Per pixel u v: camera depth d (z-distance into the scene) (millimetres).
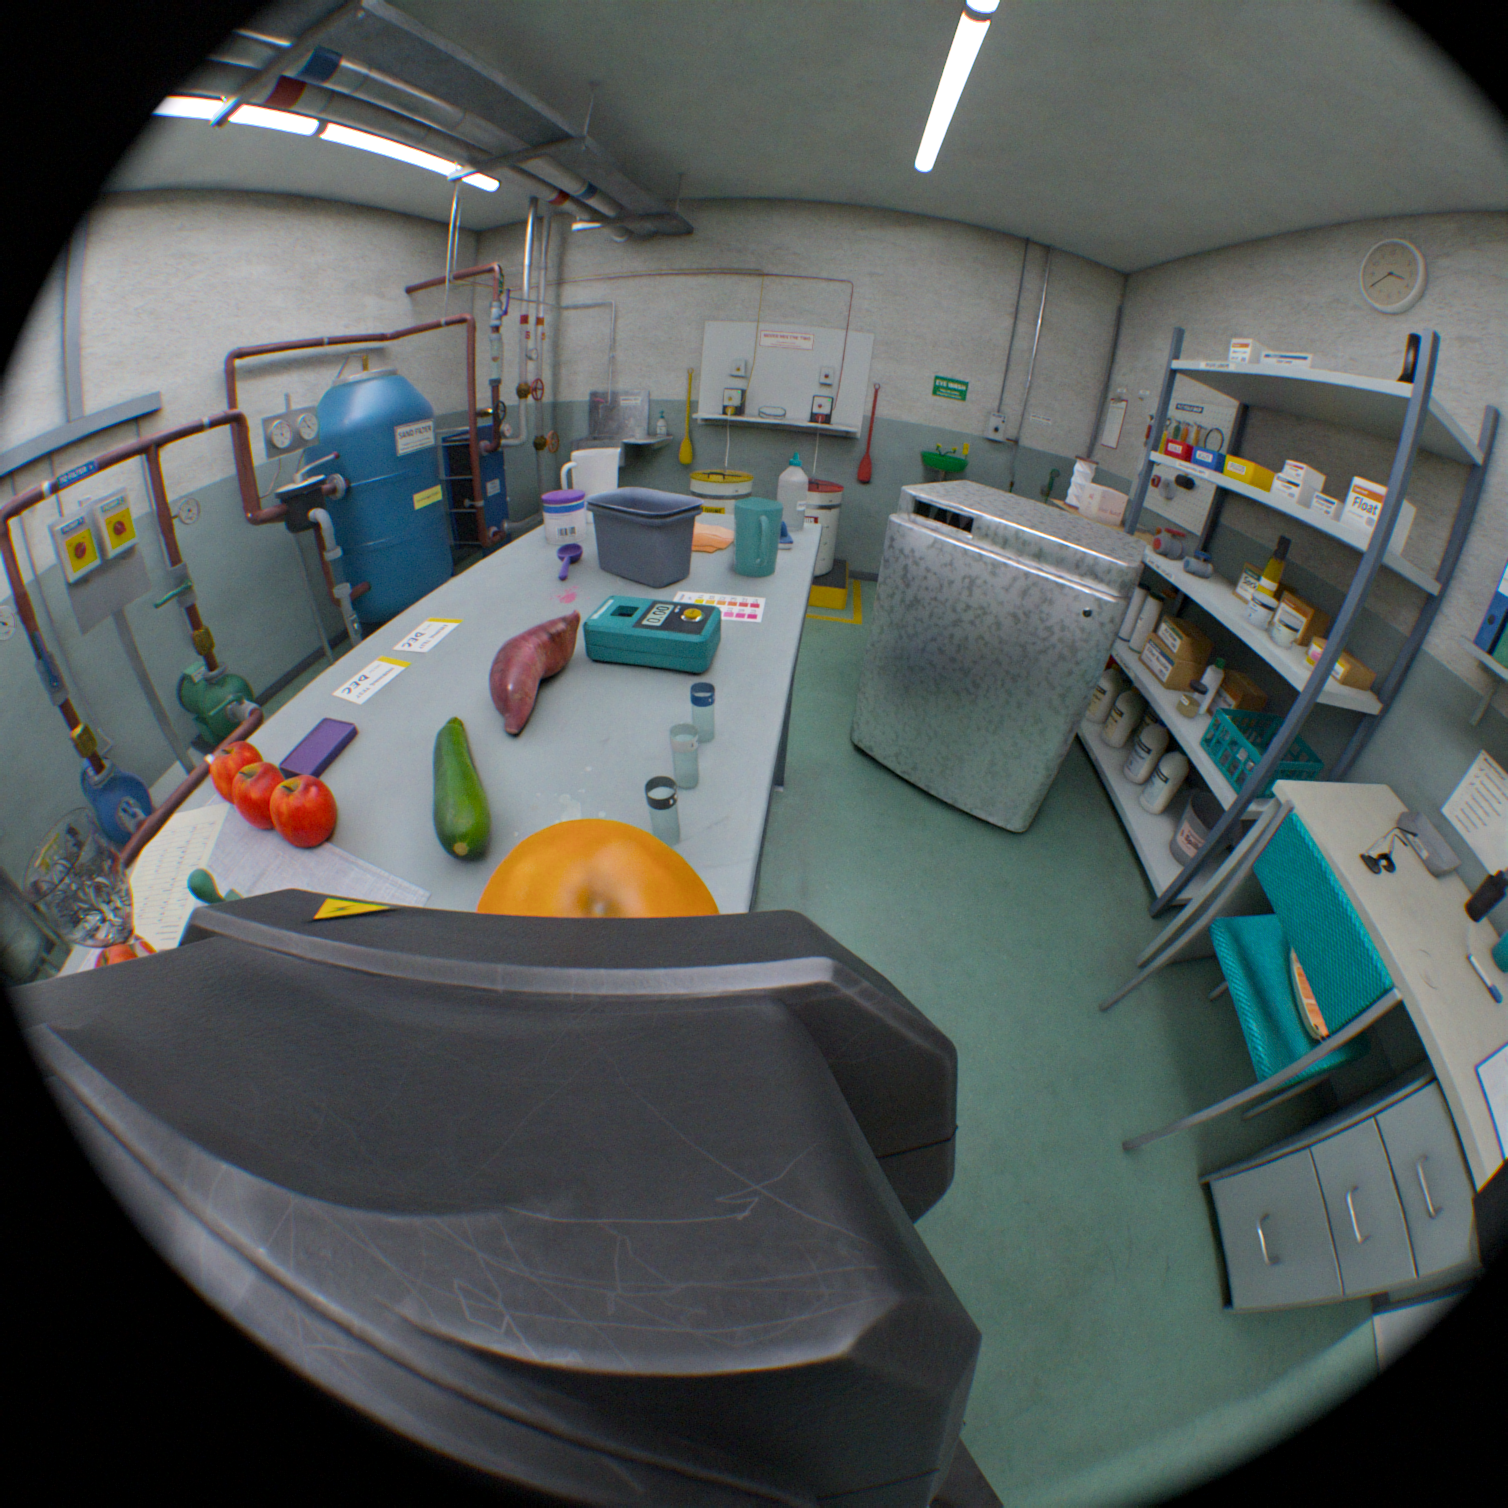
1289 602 1142
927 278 2365
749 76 904
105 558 389
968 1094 892
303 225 855
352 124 405
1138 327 2167
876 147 1407
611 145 1322
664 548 786
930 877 1444
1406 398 503
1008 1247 572
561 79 752
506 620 683
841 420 2871
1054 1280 488
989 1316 438
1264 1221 380
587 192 1475
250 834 273
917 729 1641
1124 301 2268
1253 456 1443
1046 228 1917
